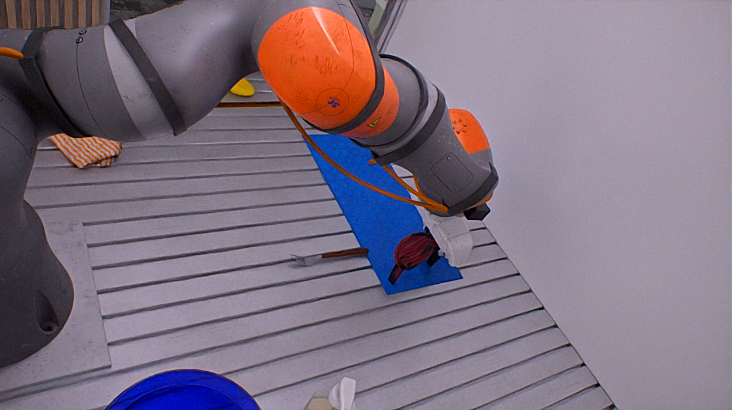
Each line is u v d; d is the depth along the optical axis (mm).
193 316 961
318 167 1370
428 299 1199
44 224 964
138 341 894
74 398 800
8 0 1875
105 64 552
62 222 980
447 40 1509
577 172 1207
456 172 828
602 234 1171
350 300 1116
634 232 1110
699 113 983
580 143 1193
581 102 1180
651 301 1095
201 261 1047
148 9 2972
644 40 1052
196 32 585
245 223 1154
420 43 1606
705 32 961
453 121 888
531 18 1267
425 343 1120
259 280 1067
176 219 1094
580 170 1200
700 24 966
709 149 975
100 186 1080
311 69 562
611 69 1115
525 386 1132
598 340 1206
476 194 872
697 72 978
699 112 983
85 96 561
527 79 1295
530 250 1341
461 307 1220
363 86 590
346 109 599
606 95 1130
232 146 1305
